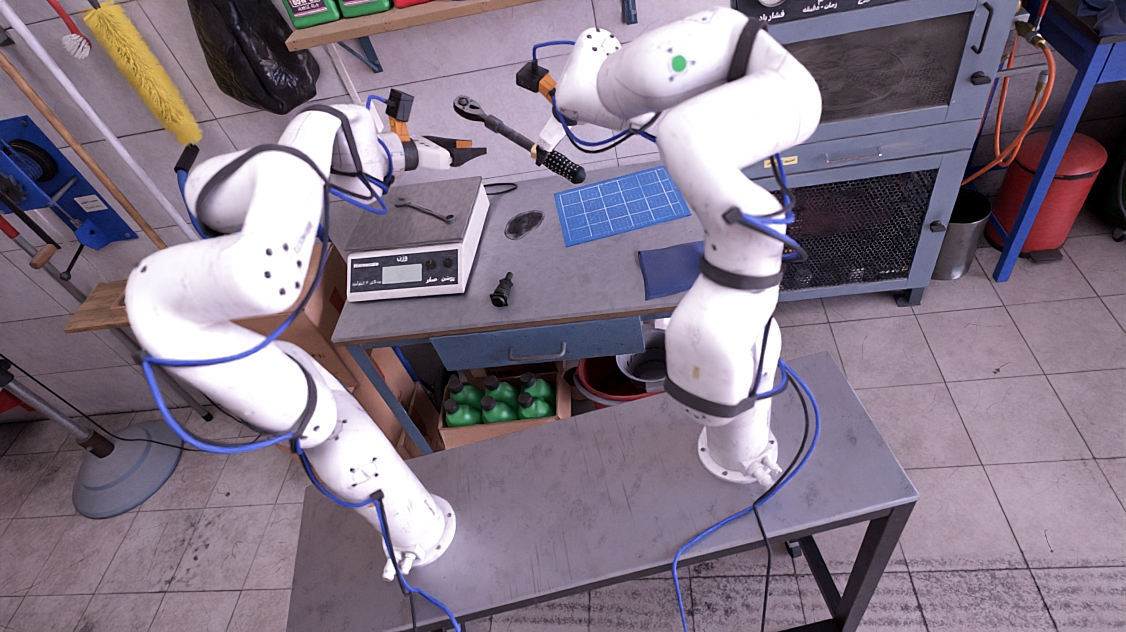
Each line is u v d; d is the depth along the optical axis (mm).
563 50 1404
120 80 1508
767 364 792
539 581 939
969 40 1489
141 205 1797
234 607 1944
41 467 2533
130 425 2590
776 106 604
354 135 880
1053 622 1483
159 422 2506
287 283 619
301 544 1067
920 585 1593
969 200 2162
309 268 1523
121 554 2165
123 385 2496
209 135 1612
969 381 1943
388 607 961
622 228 1442
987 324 2067
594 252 1410
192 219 1583
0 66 1435
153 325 618
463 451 1126
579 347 1378
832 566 1666
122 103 1554
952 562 1613
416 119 1550
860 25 1475
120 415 2644
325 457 791
